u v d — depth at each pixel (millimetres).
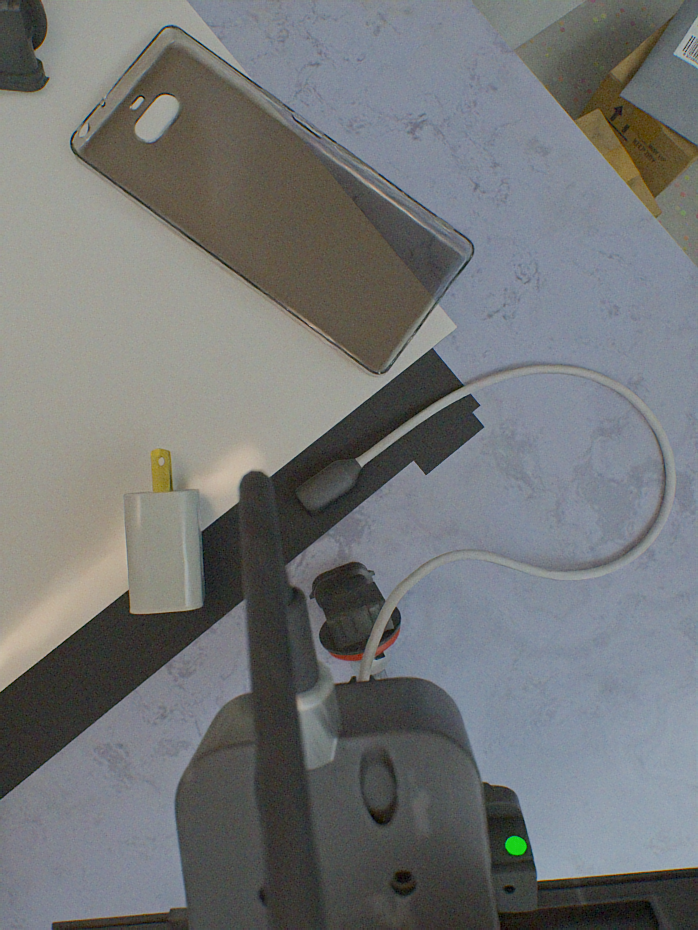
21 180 314
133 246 314
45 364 307
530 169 331
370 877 114
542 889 192
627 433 322
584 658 311
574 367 320
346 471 301
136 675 299
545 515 316
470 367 320
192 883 115
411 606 309
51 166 315
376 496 312
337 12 333
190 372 310
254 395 311
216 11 329
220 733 121
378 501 312
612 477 320
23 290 309
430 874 113
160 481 276
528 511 316
